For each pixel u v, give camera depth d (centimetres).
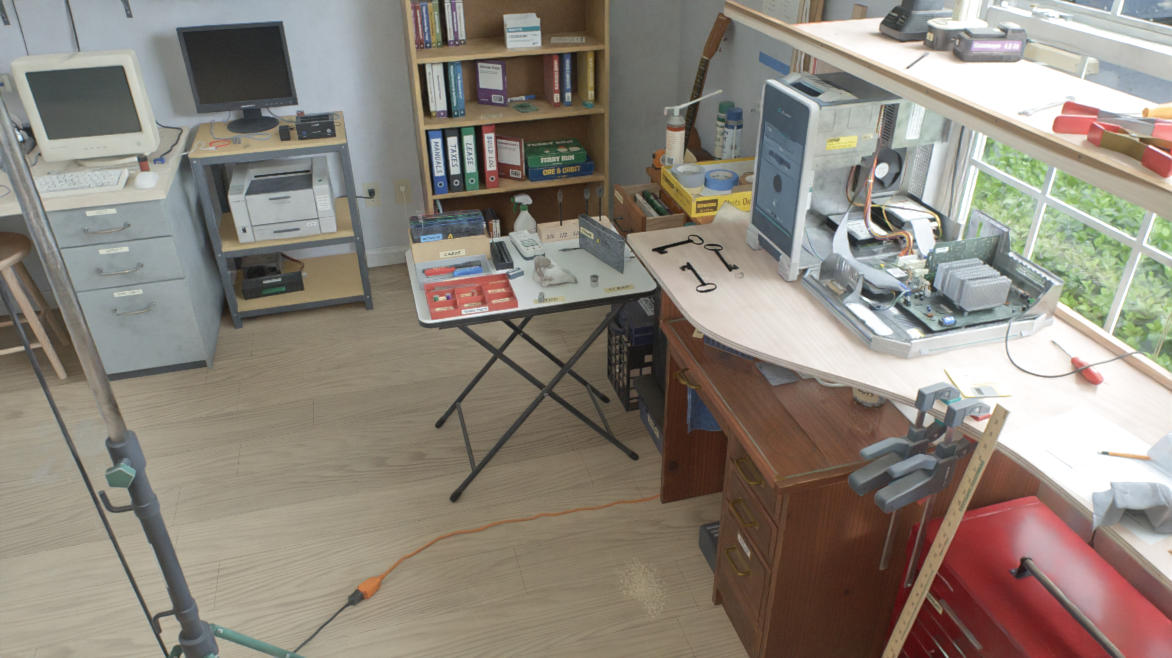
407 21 311.5
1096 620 152.5
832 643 195.3
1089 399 154.7
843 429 177.3
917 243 198.4
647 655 205.7
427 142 347.8
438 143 338.2
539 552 235.0
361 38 337.5
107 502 127.2
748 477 182.4
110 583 226.9
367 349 326.5
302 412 292.0
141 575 229.3
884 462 156.0
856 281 182.7
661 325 216.7
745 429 177.7
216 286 348.4
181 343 305.6
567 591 223.0
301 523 245.7
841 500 170.0
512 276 234.3
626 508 249.6
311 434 281.4
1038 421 149.3
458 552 235.3
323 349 326.8
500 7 344.2
